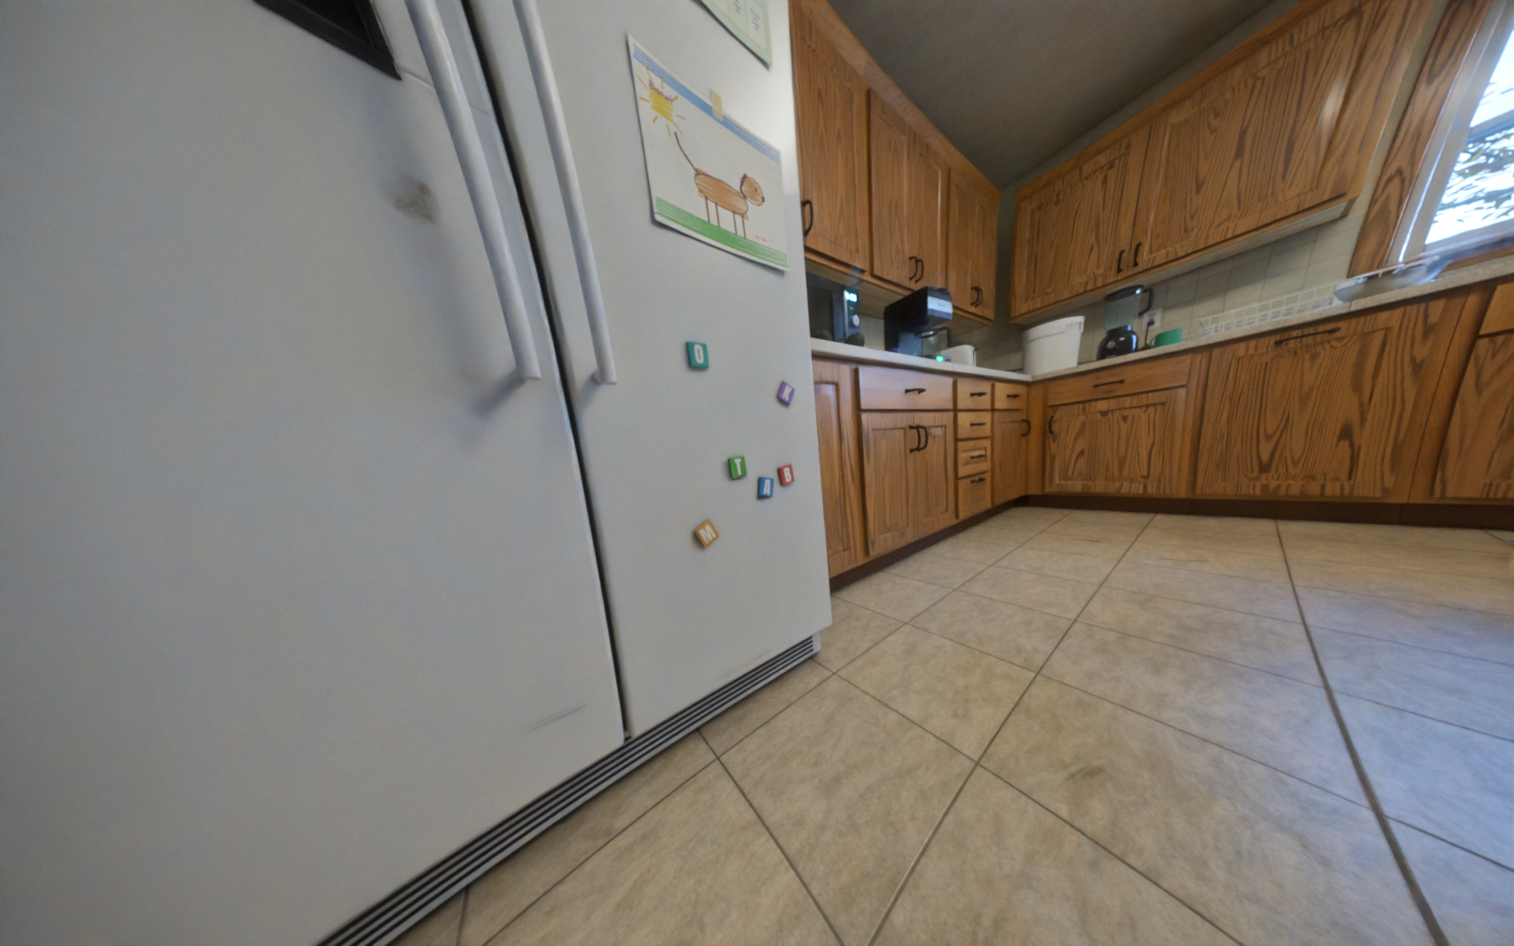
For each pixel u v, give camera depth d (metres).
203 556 0.352
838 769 0.614
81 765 0.339
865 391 1.253
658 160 0.567
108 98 0.335
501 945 0.465
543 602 0.496
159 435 0.340
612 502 0.545
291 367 0.370
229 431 0.355
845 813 0.545
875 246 1.697
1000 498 2.133
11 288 0.316
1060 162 2.574
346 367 0.388
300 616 0.380
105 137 0.334
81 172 0.329
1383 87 1.697
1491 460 1.481
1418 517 1.618
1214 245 1.969
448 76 0.389
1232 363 1.768
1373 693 0.756
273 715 0.379
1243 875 0.480
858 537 1.273
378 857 0.429
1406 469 1.573
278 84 0.373
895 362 1.339
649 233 0.563
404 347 0.409
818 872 0.480
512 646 0.479
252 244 0.361
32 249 0.320
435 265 0.422
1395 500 1.595
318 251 0.379
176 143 0.347
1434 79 1.809
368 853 0.424
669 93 0.577
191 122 0.351
